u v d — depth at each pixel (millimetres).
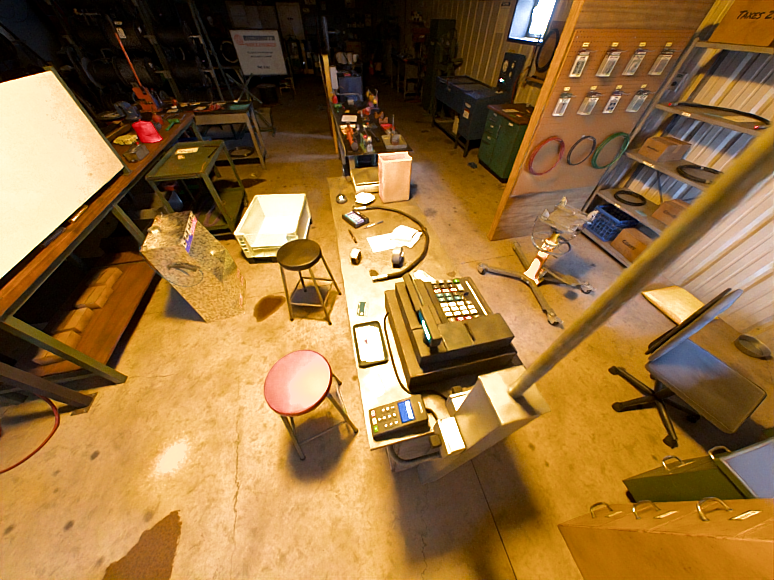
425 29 6610
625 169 2926
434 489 1490
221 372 1948
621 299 262
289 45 9896
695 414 1713
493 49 4669
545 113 2090
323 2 11530
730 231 2215
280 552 1309
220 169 4365
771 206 1986
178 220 1871
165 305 2374
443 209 3590
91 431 1666
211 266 2121
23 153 1467
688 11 1821
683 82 2345
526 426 1724
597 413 1786
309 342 2133
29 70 4696
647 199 2762
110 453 1586
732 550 690
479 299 1071
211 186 2497
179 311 2330
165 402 1795
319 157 4776
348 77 4867
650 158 2412
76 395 1698
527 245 3063
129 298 2145
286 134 5615
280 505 1433
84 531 1350
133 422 1706
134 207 3000
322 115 6648
